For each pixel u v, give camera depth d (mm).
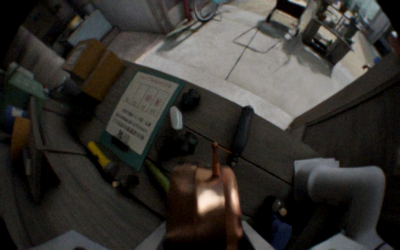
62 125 431
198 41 1274
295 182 342
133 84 438
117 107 430
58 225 103
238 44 1228
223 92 1152
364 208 93
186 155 391
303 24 1252
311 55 1152
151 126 405
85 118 452
